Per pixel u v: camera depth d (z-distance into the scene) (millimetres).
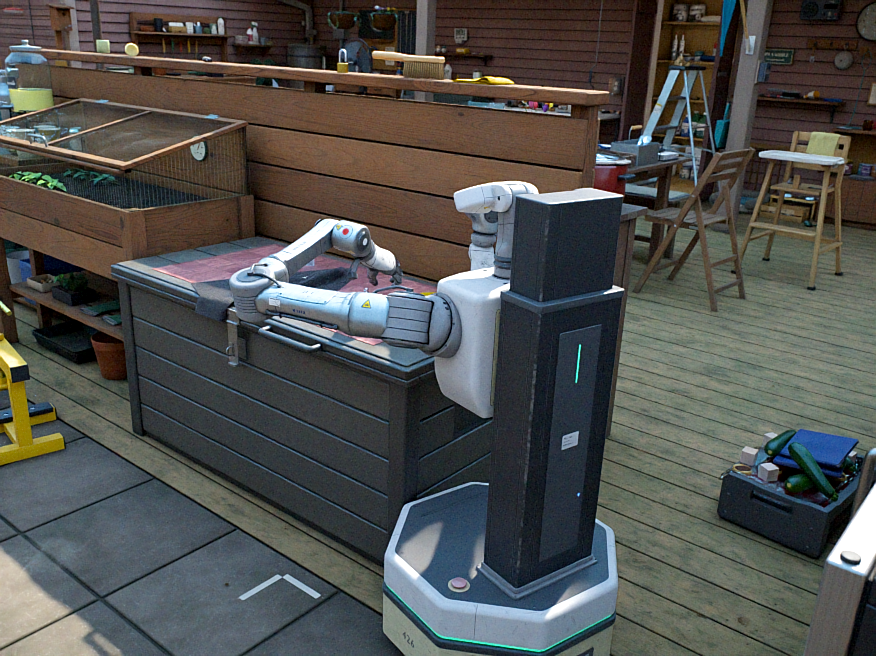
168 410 2748
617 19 8270
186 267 2692
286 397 2309
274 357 2300
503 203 1673
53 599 2065
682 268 5445
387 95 10454
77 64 8669
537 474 1661
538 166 2391
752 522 2462
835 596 895
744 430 3149
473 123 2498
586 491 1777
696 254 5834
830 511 2302
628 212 2682
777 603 2159
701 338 4134
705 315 4497
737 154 4537
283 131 3052
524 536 1697
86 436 2906
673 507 2595
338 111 2847
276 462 2418
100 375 3405
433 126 2598
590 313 1609
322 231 2035
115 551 2265
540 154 2374
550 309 1535
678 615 2099
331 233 2051
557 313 1553
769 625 2076
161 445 2851
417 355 2025
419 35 8038
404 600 1831
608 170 2617
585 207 1534
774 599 2175
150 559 2237
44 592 2089
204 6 9666
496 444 1706
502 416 1670
